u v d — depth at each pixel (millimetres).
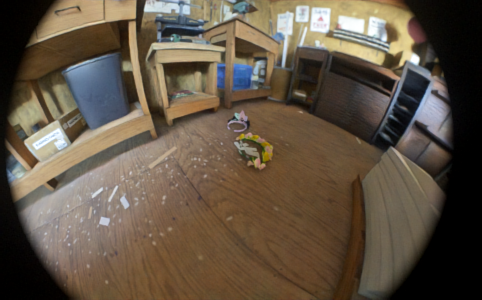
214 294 117
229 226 287
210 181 427
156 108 1041
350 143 710
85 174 318
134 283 87
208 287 133
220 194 381
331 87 916
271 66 1298
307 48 896
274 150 604
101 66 263
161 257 179
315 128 896
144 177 404
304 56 984
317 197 349
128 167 433
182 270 162
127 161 464
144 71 766
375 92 510
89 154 318
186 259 191
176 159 515
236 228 282
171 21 479
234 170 480
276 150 605
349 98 791
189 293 111
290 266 168
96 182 310
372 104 583
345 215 252
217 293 120
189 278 147
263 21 1293
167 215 293
